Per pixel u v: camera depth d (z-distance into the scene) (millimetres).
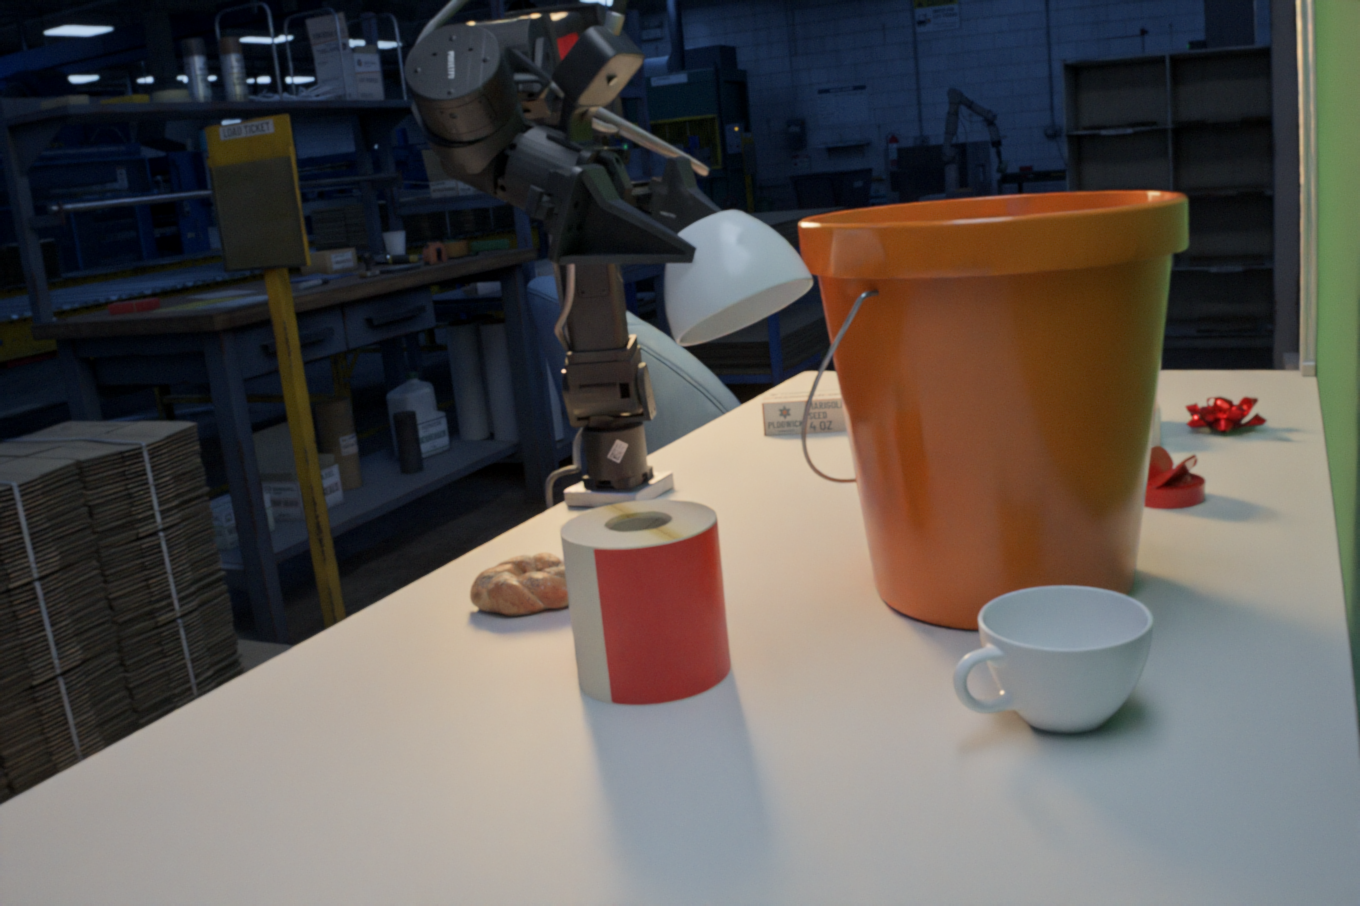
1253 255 6139
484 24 828
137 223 12090
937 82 15334
